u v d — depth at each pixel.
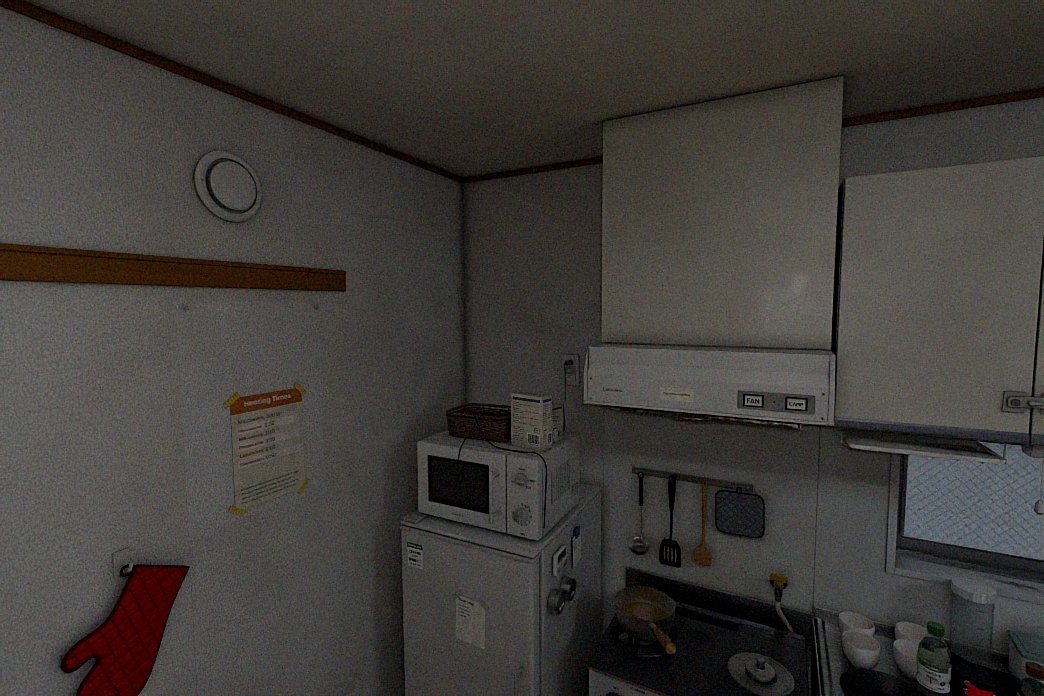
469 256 2.145
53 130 0.945
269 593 1.378
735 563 1.718
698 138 1.357
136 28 0.986
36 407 0.936
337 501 1.580
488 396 2.150
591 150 1.761
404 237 1.817
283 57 1.099
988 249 1.095
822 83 1.216
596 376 1.384
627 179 1.455
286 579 1.425
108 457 1.038
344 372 1.588
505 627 1.438
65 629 0.986
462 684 1.528
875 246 1.189
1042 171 1.047
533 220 1.990
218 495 1.244
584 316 1.916
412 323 1.871
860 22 0.977
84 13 0.937
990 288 1.098
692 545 1.782
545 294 1.988
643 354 1.330
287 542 1.423
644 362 1.330
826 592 1.594
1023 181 1.062
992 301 1.098
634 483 1.867
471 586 1.485
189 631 1.194
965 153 1.365
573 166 1.885
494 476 1.454
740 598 1.709
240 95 1.252
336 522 1.579
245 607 1.317
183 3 0.905
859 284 1.209
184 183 1.151
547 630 1.484
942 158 1.388
